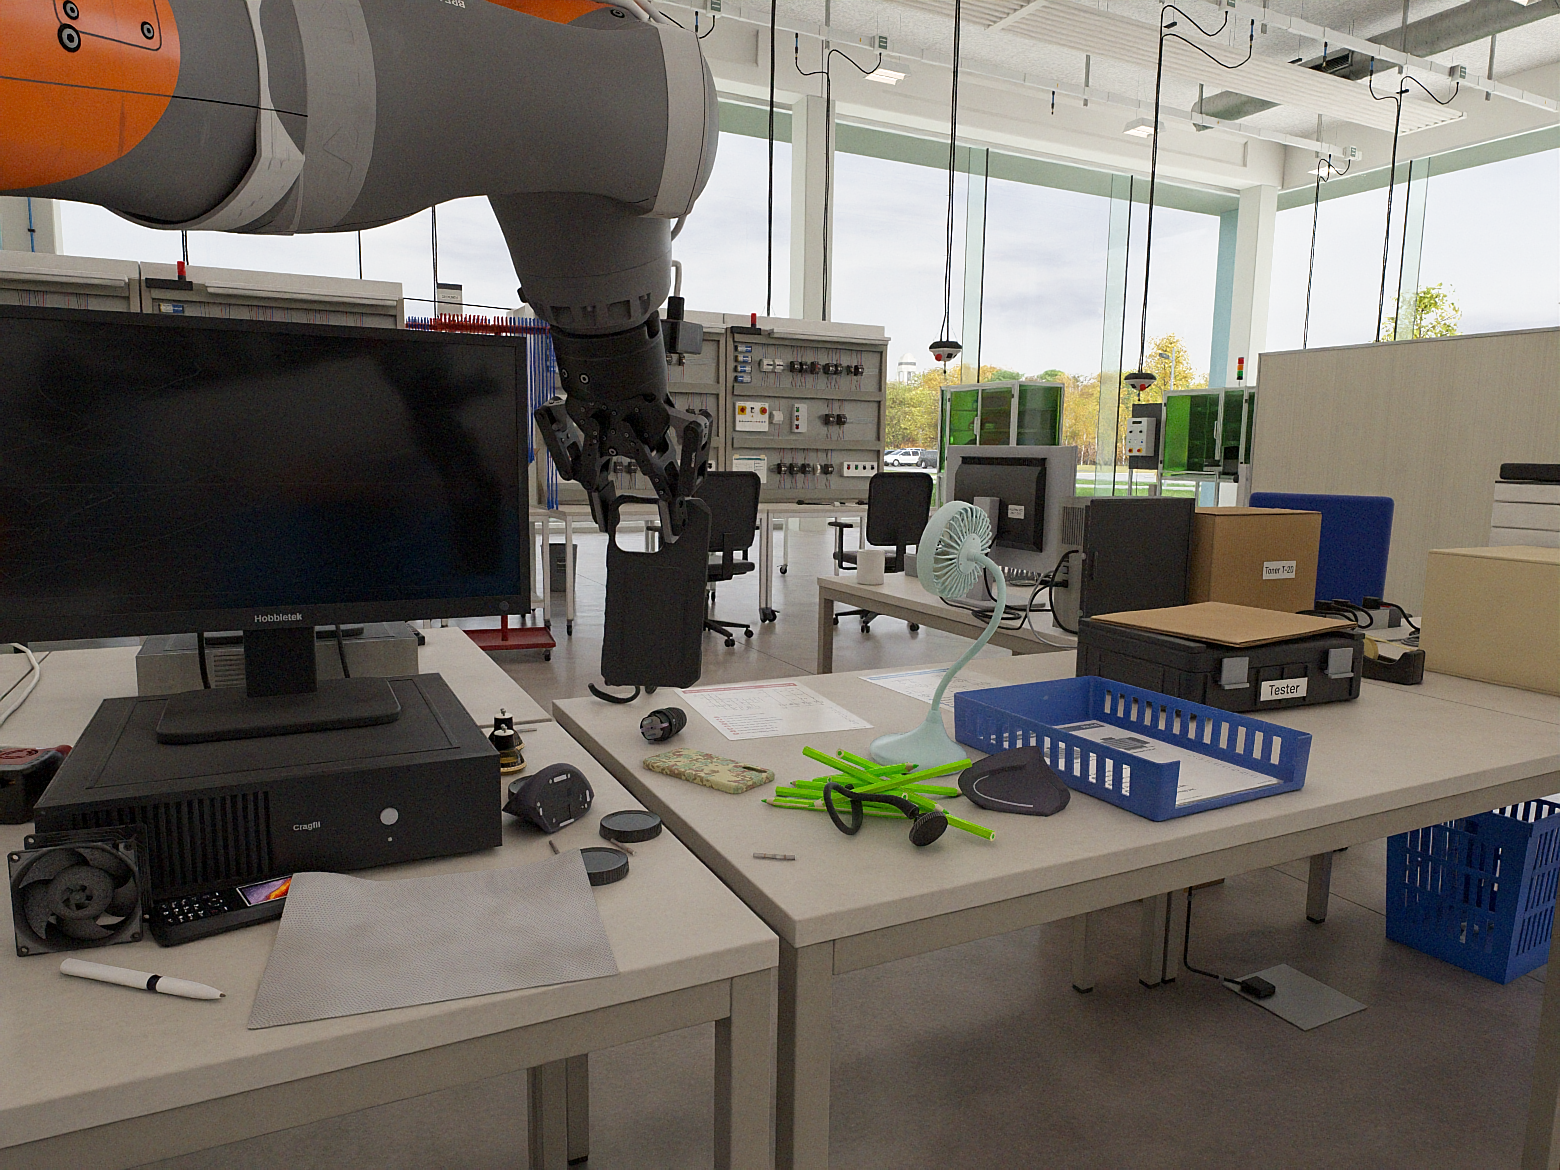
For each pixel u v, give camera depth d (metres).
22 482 0.922
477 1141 1.658
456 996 0.697
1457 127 15.309
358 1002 0.688
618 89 0.524
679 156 0.566
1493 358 3.908
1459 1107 1.783
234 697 1.081
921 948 0.891
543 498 6.623
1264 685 1.504
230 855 0.847
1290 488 4.720
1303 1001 2.118
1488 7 11.576
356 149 0.451
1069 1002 2.111
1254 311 18.063
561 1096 1.447
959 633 2.464
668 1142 1.664
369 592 1.068
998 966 2.256
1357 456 4.420
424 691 1.168
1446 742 1.375
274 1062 0.636
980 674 1.751
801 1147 0.860
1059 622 2.127
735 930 0.803
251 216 0.445
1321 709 1.546
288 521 1.024
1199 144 17.065
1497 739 1.393
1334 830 1.139
